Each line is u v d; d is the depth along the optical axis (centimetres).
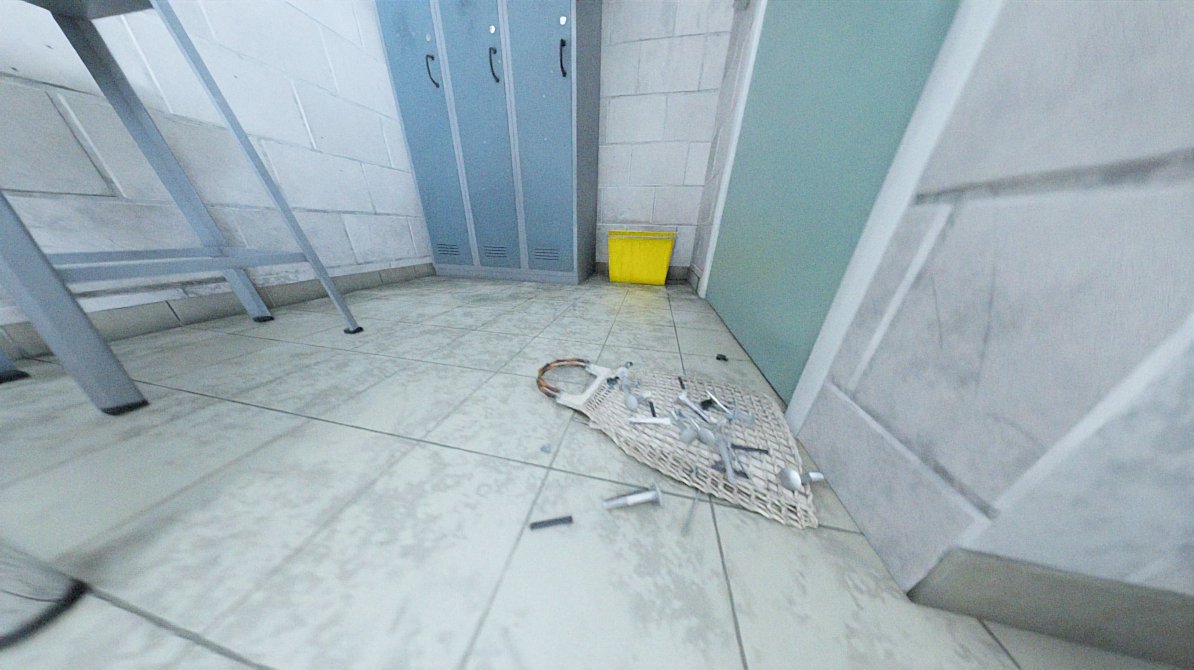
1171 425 13.4
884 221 28.2
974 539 18.6
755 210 69.5
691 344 70.4
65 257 50.0
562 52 100.4
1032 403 16.3
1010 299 17.8
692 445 36.0
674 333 77.6
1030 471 16.1
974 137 20.9
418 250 143.5
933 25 26.8
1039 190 17.4
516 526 26.6
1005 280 18.1
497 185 125.6
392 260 130.2
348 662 18.1
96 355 37.9
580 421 40.8
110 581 21.7
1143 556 16.5
